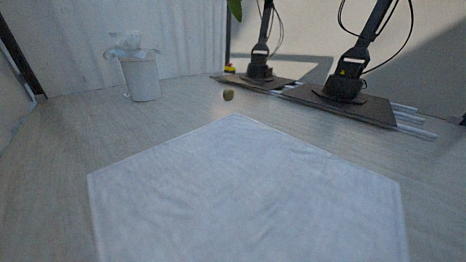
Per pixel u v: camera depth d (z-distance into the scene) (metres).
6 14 0.403
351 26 0.943
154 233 0.158
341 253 0.143
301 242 0.154
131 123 0.384
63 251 0.135
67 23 0.516
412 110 0.519
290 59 1.339
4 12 0.399
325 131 0.376
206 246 0.150
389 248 0.143
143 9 0.679
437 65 0.712
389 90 0.906
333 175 0.241
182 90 0.676
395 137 0.357
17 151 0.264
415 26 0.727
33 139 0.303
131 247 0.145
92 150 0.281
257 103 0.548
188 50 0.935
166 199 0.197
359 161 0.274
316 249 0.147
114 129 0.355
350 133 0.370
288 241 0.155
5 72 0.396
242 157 0.278
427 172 0.245
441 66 0.702
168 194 0.203
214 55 1.106
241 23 1.595
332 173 0.245
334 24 1.010
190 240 0.154
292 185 0.223
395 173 0.245
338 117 0.459
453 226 0.159
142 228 0.162
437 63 0.710
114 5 0.601
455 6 0.606
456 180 0.225
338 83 0.528
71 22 0.525
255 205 0.193
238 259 0.140
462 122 0.429
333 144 0.324
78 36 0.558
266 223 0.172
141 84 0.502
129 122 0.389
